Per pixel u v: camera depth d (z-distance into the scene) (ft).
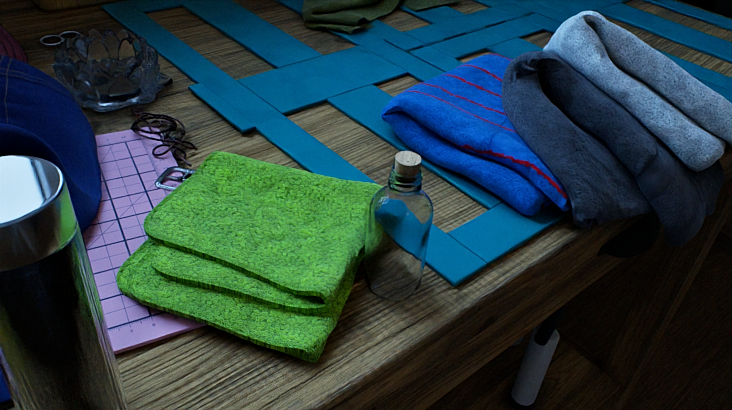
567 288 2.044
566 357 4.117
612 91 1.666
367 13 2.598
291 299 1.261
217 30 2.393
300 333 1.207
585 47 1.680
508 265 1.452
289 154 1.732
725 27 2.807
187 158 1.700
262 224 1.418
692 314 5.446
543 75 1.663
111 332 1.198
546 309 2.011
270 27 2.417
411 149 1.793
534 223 1.561
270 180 1.534
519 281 1.438
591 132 1.644
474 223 1.543
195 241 1.338
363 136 1.858
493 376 3.951
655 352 5.071
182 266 1.295
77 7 2.452
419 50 2.349
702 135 1.619
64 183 0.774
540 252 1.497
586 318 5.314
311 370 1.177
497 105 1.835
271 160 1.723
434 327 1.286
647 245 2.086
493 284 1.398
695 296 5.629
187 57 2.157
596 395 3.895
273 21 2.505
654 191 1.601
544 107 1.596
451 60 2.298
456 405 3.761
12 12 2.383
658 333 3.688
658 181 1.592
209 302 1.240
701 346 5.160
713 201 1.903
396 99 1.783
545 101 1.608
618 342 3.873
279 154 1.749
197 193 1.474
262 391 1.133
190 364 1.168
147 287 1.261
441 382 1.721
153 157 1.670
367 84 2.097
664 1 3.017
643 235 2.061
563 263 1.580
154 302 1.231
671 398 4.723
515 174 1.592
